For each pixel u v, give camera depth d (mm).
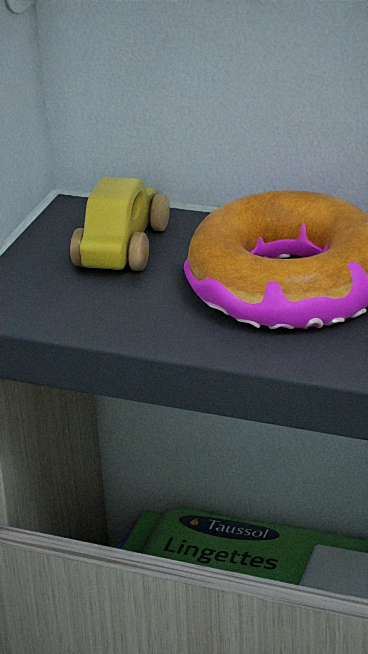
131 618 826
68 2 803
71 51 818
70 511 930
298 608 777
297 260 711
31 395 848
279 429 904
